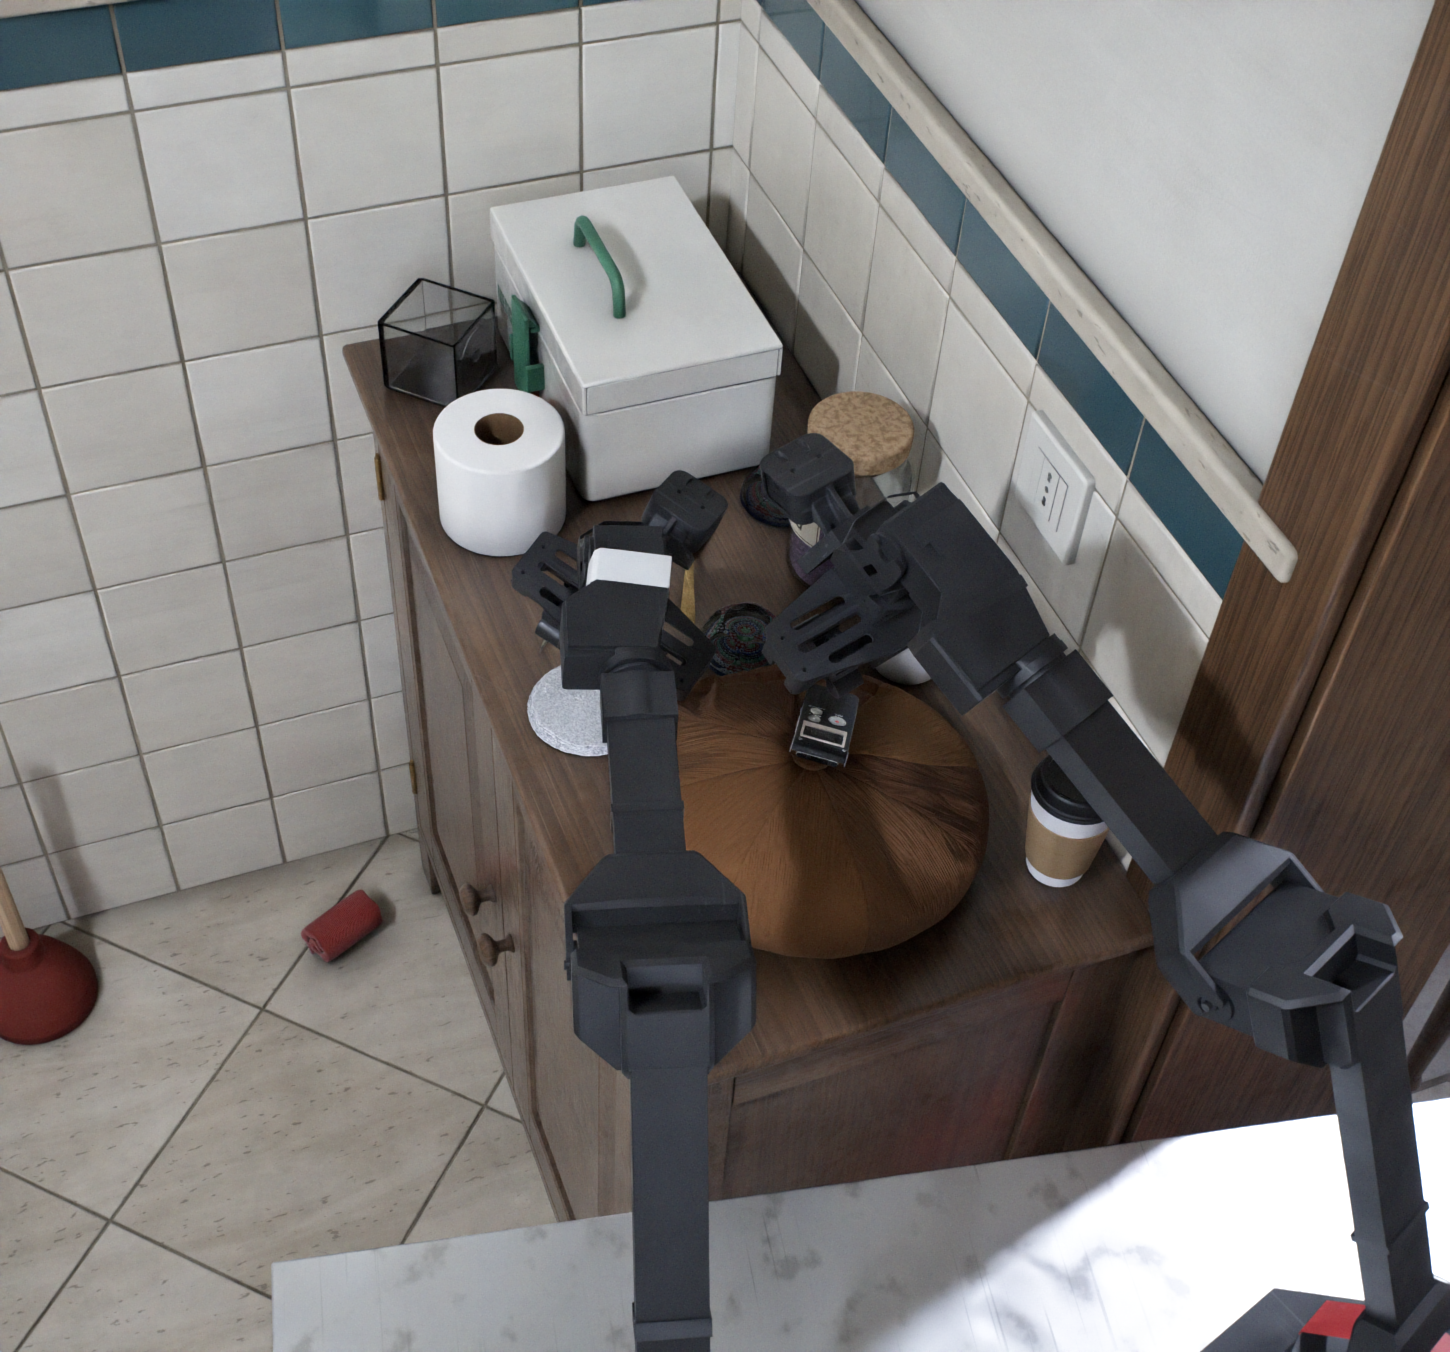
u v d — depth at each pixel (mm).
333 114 1665
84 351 1746
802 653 1139
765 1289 1276
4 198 1610
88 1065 2183
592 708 1487
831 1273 1286
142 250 1693
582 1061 1580
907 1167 1573
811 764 1345
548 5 1665
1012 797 1456
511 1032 1958
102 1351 1959
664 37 1730
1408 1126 1035
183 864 2317
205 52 1581
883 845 1312
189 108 1612
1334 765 1208
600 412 1581
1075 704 1035
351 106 1666
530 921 1704
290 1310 1251
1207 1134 1370
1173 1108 1531
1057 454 1348
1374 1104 1004
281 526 1984
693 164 1843
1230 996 997
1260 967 996
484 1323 1251
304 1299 1257
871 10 1502
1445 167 912
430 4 1624
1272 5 1031
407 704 2128
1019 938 1367
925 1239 1305
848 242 1631
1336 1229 1324
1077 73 1235
